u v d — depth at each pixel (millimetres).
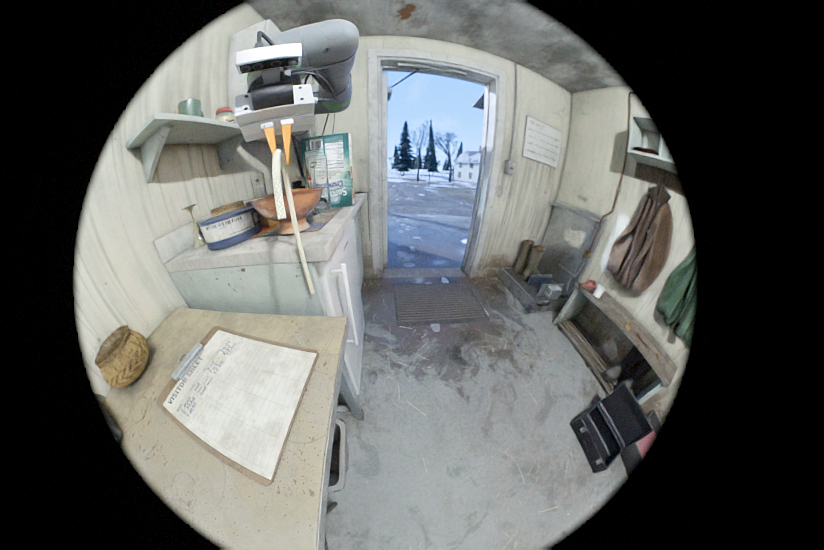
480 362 1015
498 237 1616
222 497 75
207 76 237
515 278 1601
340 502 414
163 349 234
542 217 1462
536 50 396
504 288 1705
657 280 397
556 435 523
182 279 353
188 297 394
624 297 684
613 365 686
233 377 226
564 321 1172
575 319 1169
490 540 208
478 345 1131
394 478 516
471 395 837
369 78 833
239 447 138
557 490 286
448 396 849
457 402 813
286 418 189
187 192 377
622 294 703
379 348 1150
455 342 1170
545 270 1589
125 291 187
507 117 957
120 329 147
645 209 409
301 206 347
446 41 618
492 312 1407
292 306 414
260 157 762
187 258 327
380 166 1258
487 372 947
